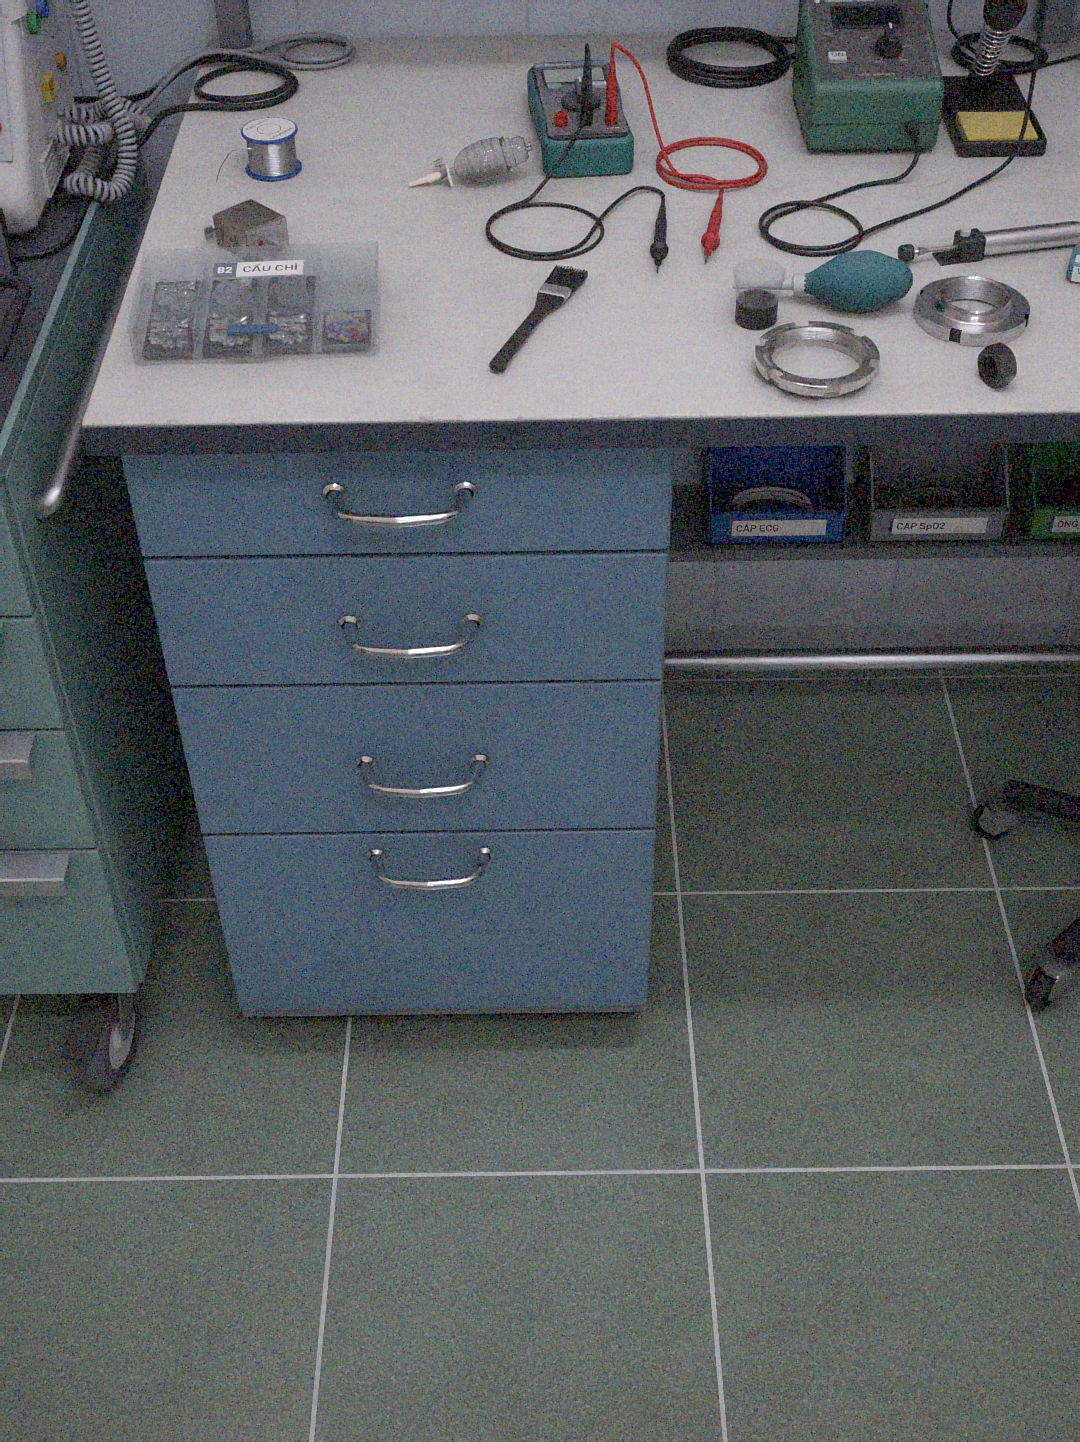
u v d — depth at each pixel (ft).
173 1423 5.560
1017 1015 6.694
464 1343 5.746
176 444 4.485
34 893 5.591
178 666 5.213
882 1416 5.551
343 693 5.293
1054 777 7.628
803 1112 6.385
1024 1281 5.886
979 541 7.160
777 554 7.153
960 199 5.278
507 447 4.499
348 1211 6.108
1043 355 4.629
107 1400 5.618
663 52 6.103
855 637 8.218
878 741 7.806
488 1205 6.119
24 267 5.457
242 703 5.318
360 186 5.384
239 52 6.039
